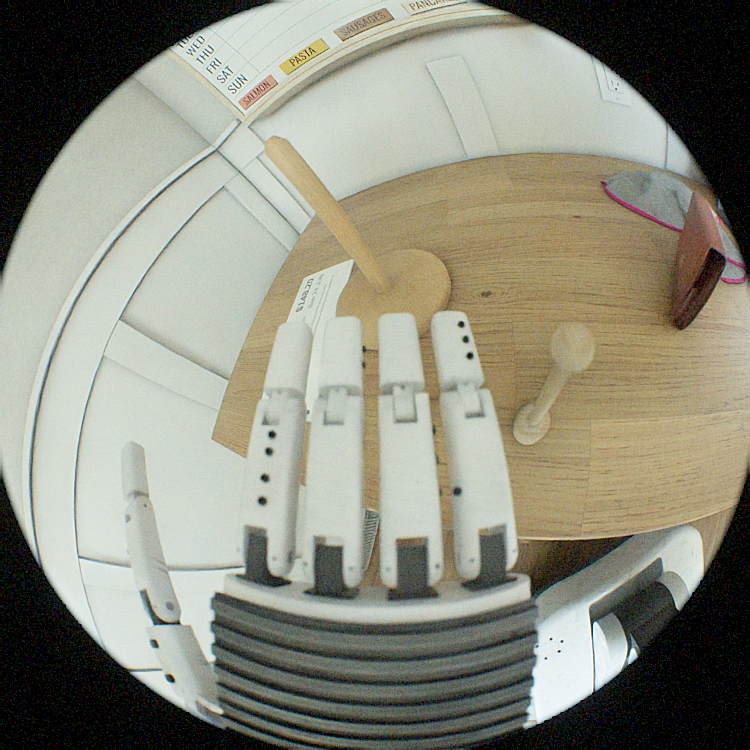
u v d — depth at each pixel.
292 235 0.541
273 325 0.327
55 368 0.119
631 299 0.111
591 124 0.117
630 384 0.098
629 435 0.089
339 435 0.063
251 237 0.445
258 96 0.188
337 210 0.141
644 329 0.099
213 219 0.354
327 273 0.310
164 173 0.222
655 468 0.069
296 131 0.288
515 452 0.128
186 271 0.328
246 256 0.442
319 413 0.068
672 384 0.075
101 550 0.129
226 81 0.135
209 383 0.381
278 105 0.215
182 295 0.328
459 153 0.297
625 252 0.121
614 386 0.105
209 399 0.380
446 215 0.252
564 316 0.141
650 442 0.077
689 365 0.066
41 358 0.090
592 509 0.087
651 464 0.072
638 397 0.092
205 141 0.266
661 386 0.082
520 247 0.183
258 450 0.062
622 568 0.188
